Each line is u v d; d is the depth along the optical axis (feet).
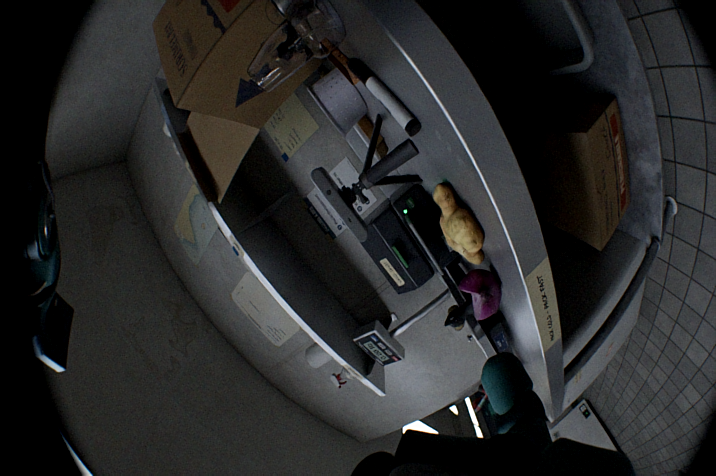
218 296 3.317
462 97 0.422
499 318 1.314
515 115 2.631
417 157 1.057
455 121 0.440
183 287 3.203
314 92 1.201
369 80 0.675
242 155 1.632
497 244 0.660
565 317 1.811
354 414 4.497
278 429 3.398
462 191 0.705
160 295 2.520
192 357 2.639
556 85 1.519
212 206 1.877
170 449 1.116
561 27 0.917
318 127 2.600
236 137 1.572
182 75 0.539
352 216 1.228
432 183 1.129
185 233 2.875
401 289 1.837
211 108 0.847
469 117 0.438
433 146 0.689
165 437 1.175
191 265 3.089
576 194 1.429
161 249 2.927
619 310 1.062
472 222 0.717
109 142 1.325
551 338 0.692
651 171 0.763
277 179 2.781
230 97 0.924
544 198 2.028
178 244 2.936
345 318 3.275
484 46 2.138
